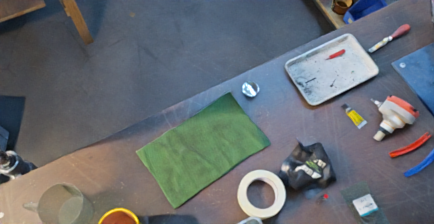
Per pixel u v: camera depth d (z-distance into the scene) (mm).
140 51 2138
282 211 1002
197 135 1066
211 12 2253
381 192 1031
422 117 1116
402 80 1158
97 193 1001
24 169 1062
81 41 2146
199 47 2162
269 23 2240
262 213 968
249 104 1110
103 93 2035
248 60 2143
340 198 1020
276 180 1001
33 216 975
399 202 1023
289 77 1148
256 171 1007
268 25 2234
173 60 2125
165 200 1000
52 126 1957
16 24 2168
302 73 1153
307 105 1116
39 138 1932
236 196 1011
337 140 1080
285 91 1130
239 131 1075
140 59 2119
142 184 1013
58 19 2192
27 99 2006
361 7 2060
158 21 2215
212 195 1010
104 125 1970
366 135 1089
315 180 1017
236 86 1130
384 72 1166
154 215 985
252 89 1107
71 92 2030
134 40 2162
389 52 1193
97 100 2019
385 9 1252
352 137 1085
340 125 1097
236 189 1018
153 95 2042
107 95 2032
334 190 1028
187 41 2174
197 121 1079
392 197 1027
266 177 1003
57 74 2065
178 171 1024
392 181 1043
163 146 1044
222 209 997
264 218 990
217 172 1023
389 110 1044
